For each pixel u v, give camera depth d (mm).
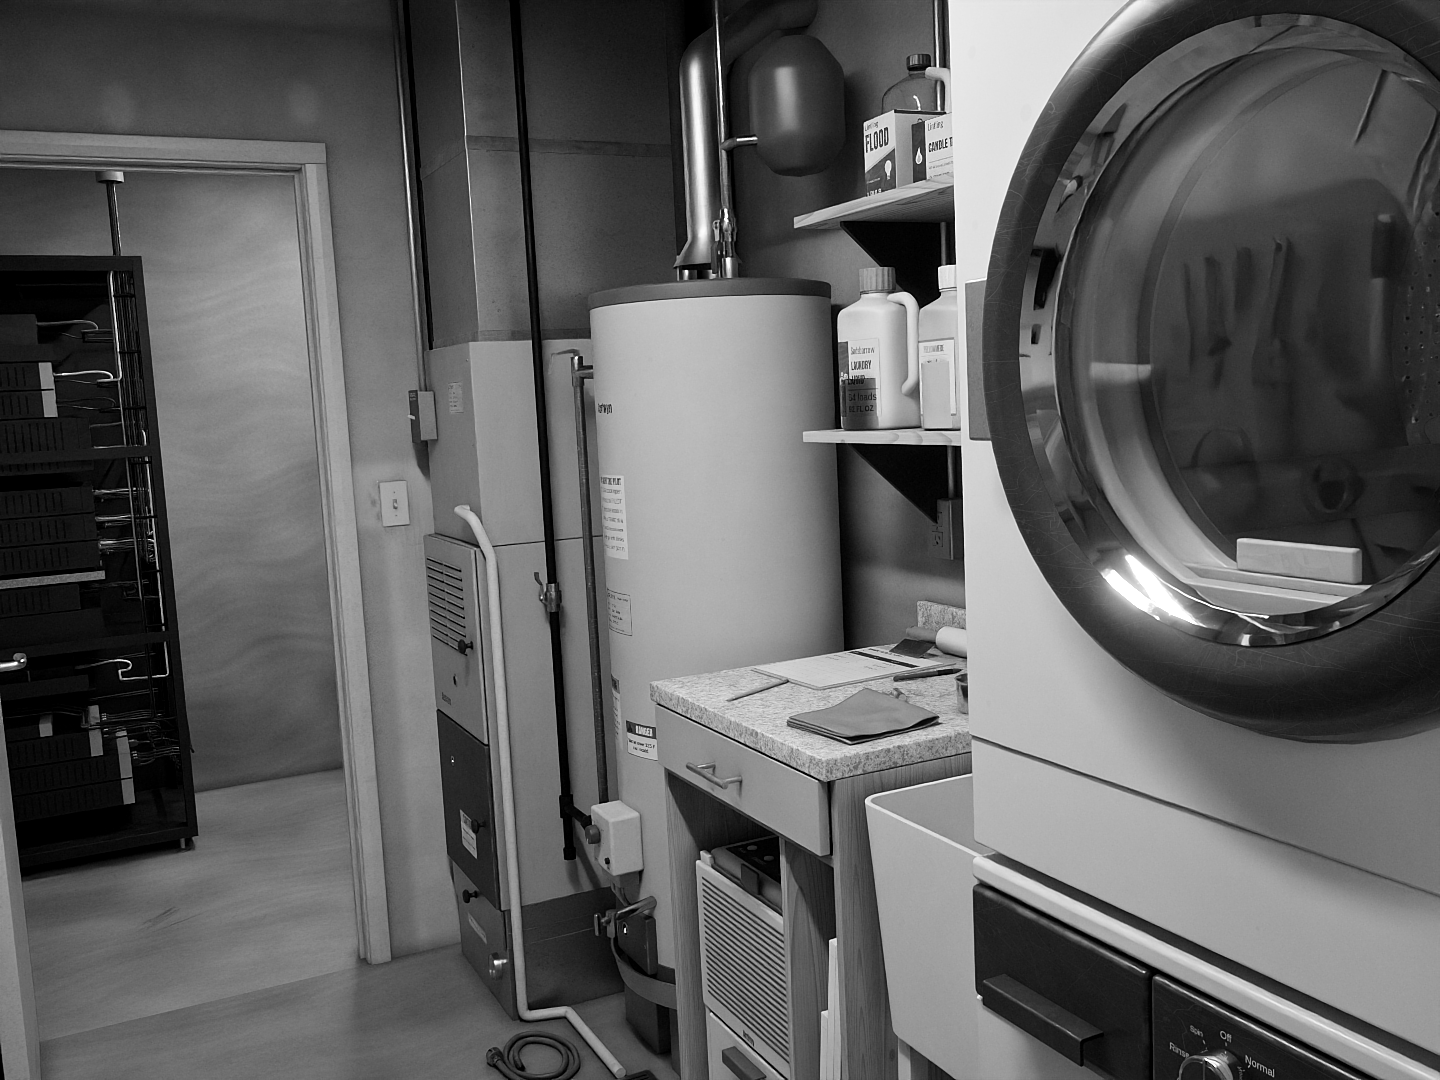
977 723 1215
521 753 2994
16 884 2670
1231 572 964
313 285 3195
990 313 1069
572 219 2968
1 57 2862
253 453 5025
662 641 2580
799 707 2129
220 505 4986
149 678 4254
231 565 5021
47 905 3921
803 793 1888
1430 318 1326
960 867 1622
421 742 3407
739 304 2478
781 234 3021
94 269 4080
